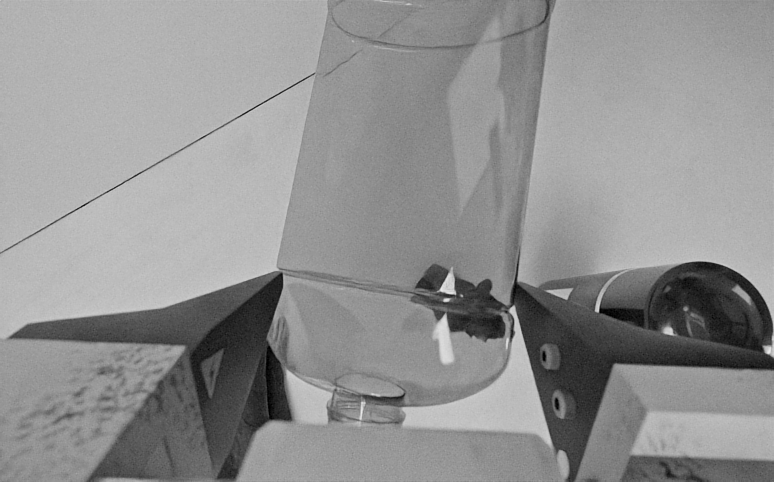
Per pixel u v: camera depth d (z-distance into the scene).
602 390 0.077
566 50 0.440
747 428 0.065
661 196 0.410
